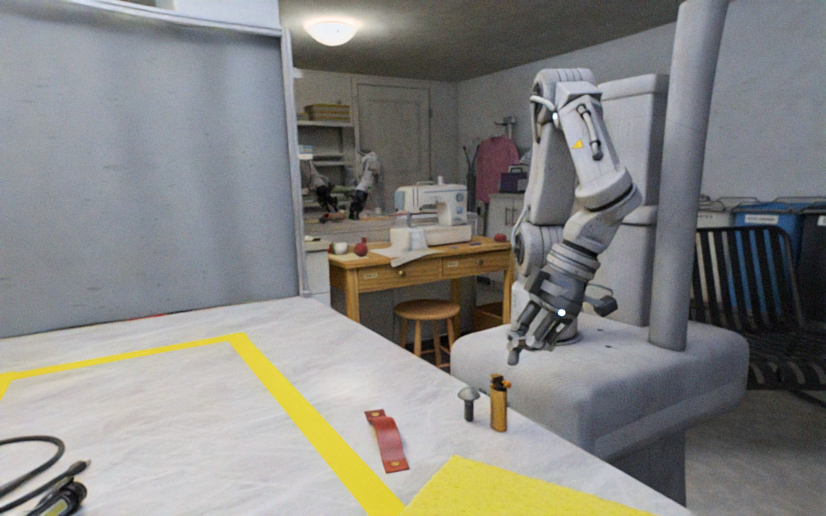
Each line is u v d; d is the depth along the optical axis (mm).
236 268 1377
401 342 2655
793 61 3169
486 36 3780
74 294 1211
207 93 1270
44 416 767
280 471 600
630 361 751
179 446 663
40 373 933
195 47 1240
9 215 1126
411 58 4430
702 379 810
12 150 1117
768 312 2436
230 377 882
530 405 744
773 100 3245
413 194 2448
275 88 1341
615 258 936
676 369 774
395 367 904
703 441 2138
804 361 1919
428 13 3194
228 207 1340
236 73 1293
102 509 549
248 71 1301
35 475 621
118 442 680
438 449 637
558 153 756
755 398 2524
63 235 1182
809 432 2237
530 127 4872
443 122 5676
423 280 2358
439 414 727
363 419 718
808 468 1991
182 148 1261
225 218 1339
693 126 729
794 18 3167
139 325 1209
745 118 3363
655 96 852
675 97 736
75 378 902
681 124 734
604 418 690
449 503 429
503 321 2712
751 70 3321
